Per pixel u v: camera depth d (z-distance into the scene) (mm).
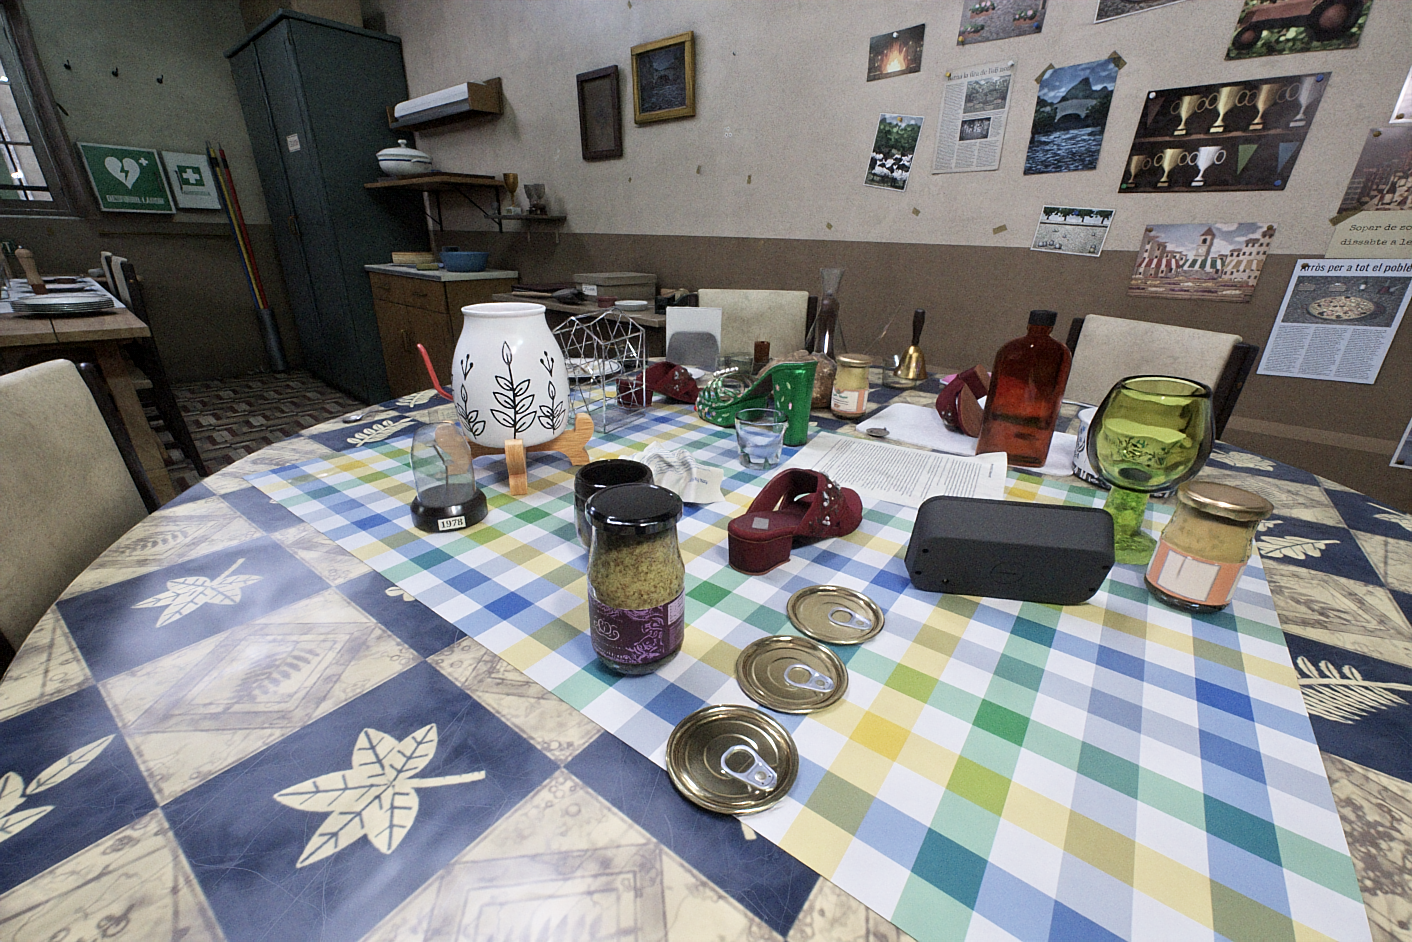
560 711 393
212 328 4138
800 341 1565
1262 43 1082
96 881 286
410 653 442
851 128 1638
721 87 1886
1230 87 1124
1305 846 313
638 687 414
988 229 1473
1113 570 572
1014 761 360
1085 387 1223
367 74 3095
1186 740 377
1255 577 565
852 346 1827
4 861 294
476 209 3098
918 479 776
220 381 4166
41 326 1758
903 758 361
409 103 3017
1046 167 1353
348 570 547
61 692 399
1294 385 1175
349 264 3282
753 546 538
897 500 714
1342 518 694
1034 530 480
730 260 2056
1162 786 345
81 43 3376
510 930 268
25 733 367
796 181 1799
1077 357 1237
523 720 385
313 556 569
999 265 1479
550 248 2748
